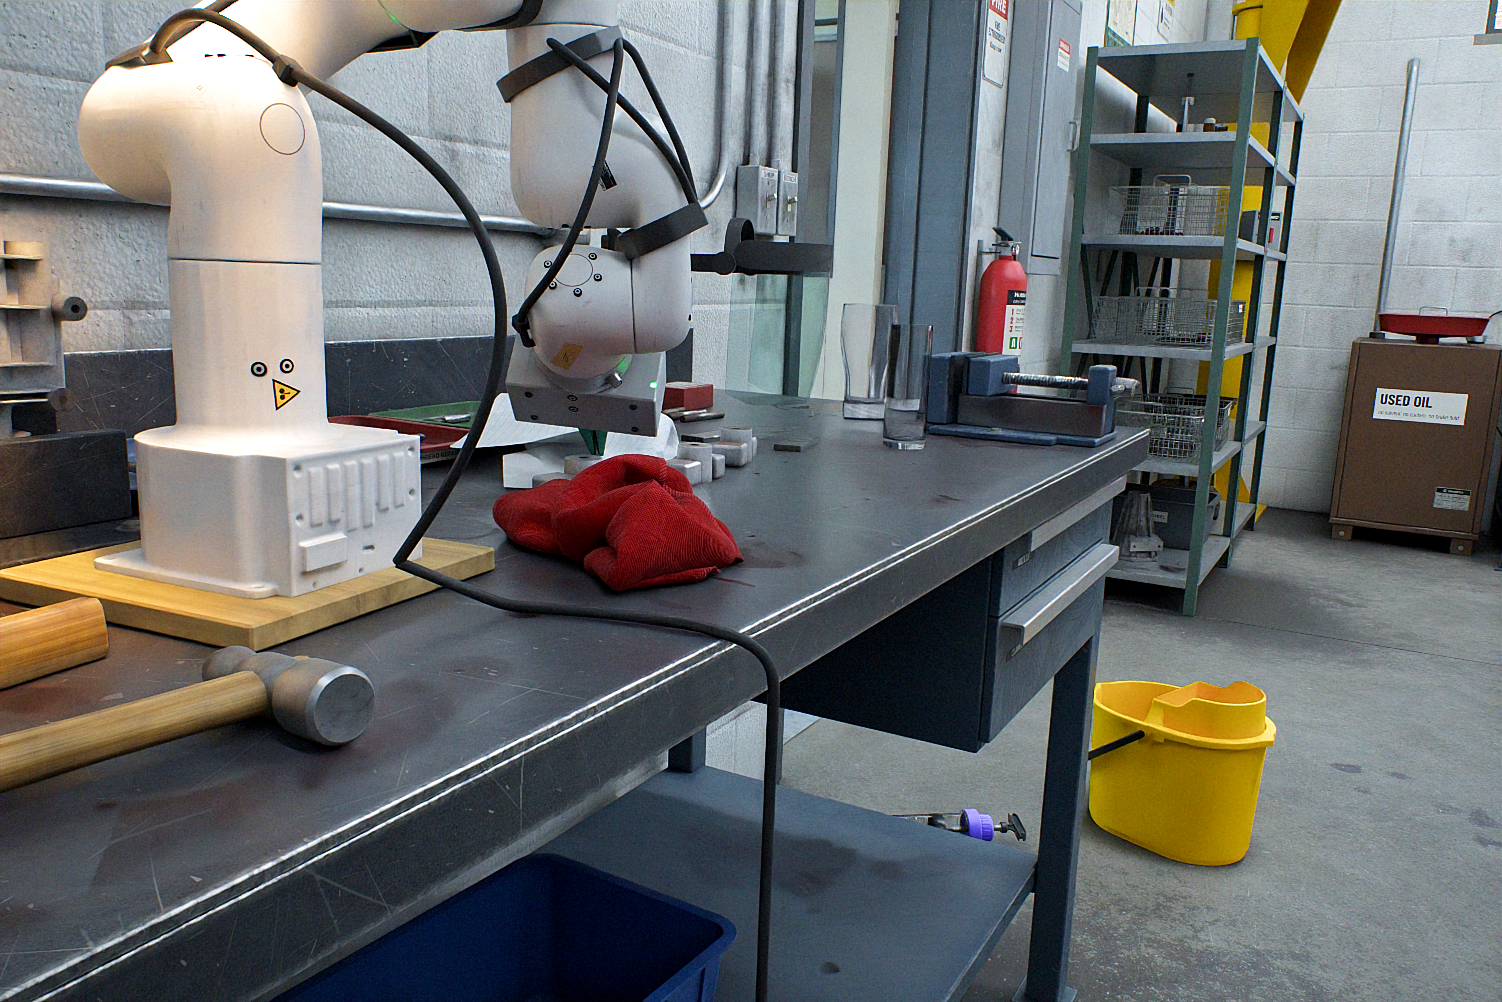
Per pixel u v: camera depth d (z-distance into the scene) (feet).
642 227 2.720
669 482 2.692
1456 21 17.291
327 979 3.710
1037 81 10.623
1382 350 16.497
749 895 5.363
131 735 1.435
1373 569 15.381
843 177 10.374
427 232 4.725
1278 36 16.784
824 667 4.315
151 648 1.900
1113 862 7.294
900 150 10.237
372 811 1.370
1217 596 13.726
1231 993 5.980
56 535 2.415
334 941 1.337
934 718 4.130
